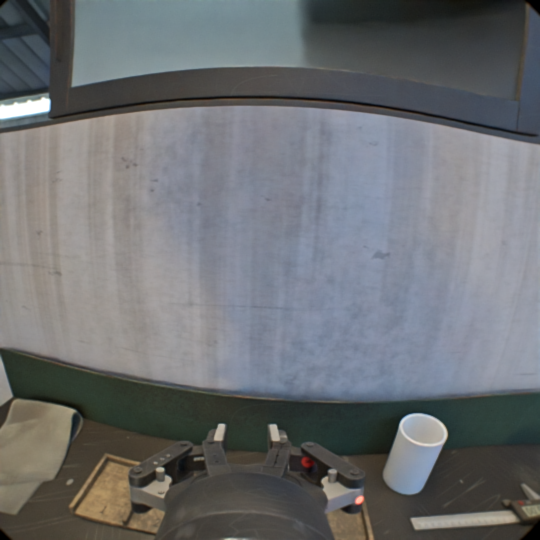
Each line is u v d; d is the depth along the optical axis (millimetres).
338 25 438
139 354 457
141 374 466
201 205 395
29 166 400
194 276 418
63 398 472
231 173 383
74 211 411
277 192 384
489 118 442
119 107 504
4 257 442
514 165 344
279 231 395
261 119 364
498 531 291
